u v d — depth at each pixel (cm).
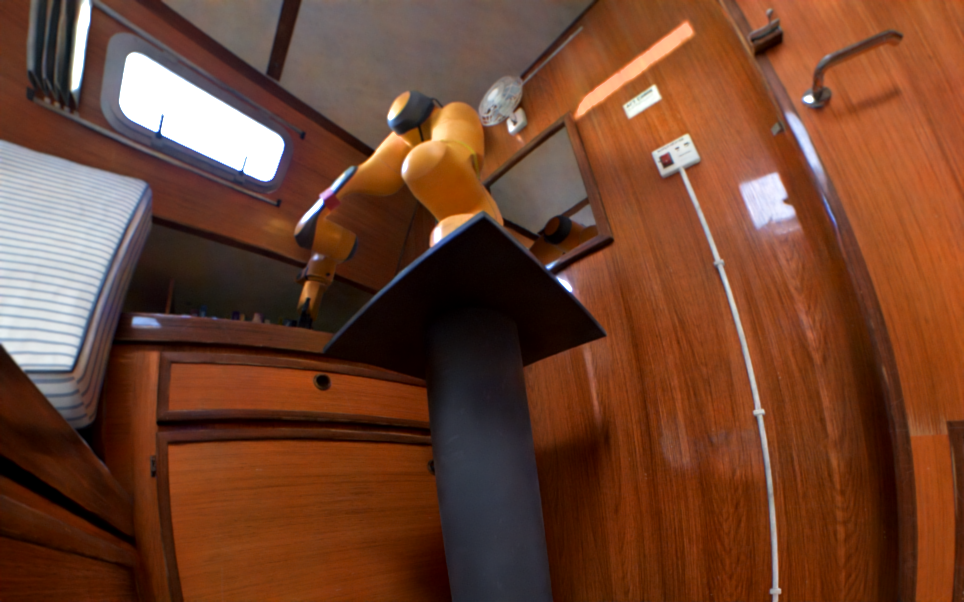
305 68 32.2
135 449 38.4
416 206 87.5
